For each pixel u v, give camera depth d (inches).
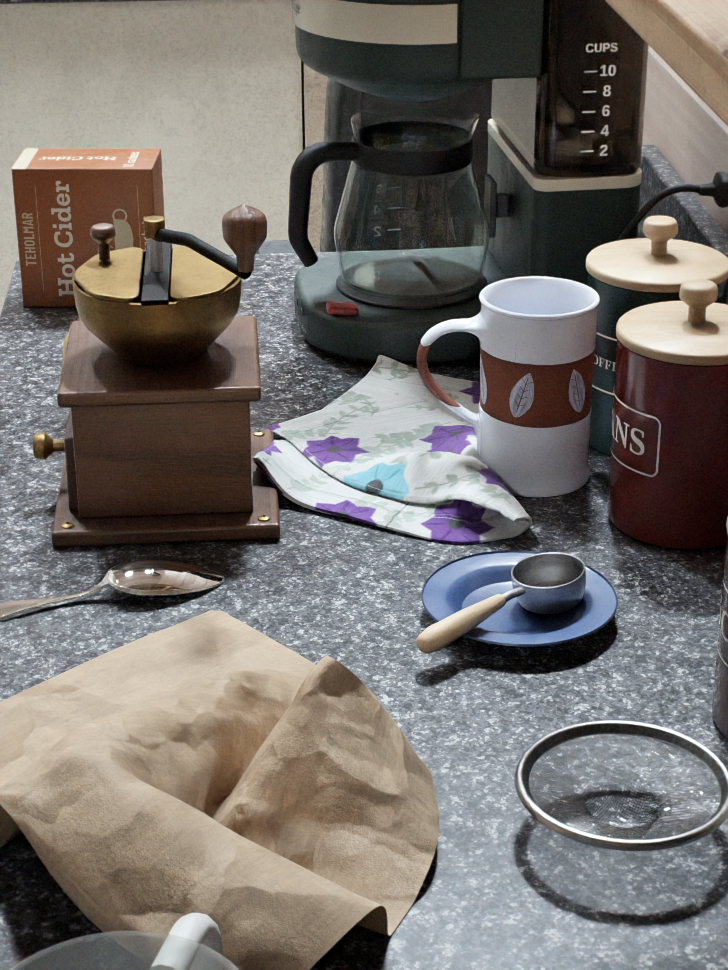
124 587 47.18
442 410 58.15
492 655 45.10
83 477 50.25
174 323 48.83
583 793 38.75
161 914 33.63
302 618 46.76
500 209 63.51
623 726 40.03
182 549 50.16
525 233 61.30
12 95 126.98
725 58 28.58
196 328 49.19
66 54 126.07
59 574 48.91
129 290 49.03
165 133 128.89
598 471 54.50
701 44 29.89
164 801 34.89
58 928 35.94
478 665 44.68
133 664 44.43
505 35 57.18
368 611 47.07
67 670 44.55
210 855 34.27
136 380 49.64
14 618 46.82
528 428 52.04
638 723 40.01
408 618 46.74
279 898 33.91
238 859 34.36
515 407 51.91
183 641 45.36
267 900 33.84
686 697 43.35
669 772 39.12
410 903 36.50
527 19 57.06
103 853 34.18
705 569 49.01
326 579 48.60
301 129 129.48
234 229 46.09
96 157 66.22
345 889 34.81
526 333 50.85
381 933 35.57
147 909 33.69
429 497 51.68
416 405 58.10
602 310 53.79
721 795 37.90
